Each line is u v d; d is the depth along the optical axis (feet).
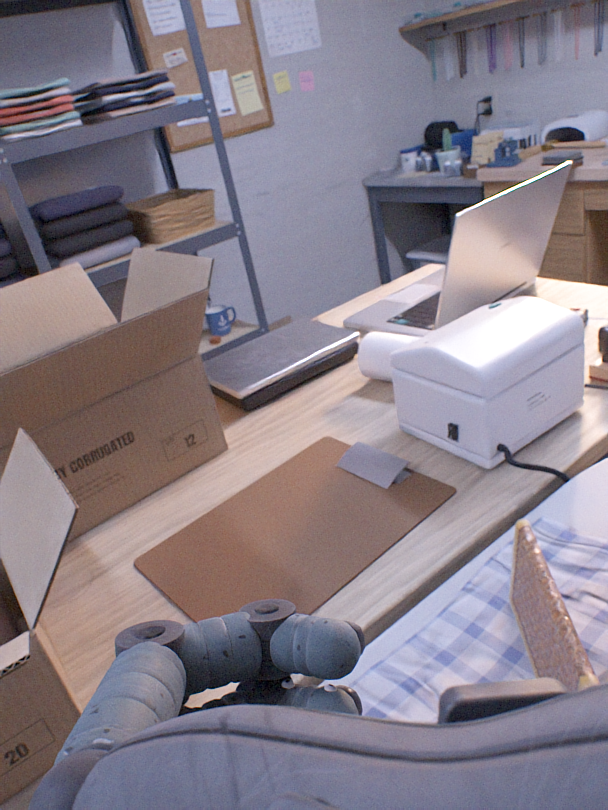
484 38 9.237
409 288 4.371
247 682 0.433
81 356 2.244
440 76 10.105
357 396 3.249
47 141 5.847
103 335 2.234
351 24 9.112
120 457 2.672
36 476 1.828
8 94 5.742
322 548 2.262
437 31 9.802
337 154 9.573
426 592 2.073
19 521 1.840
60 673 1.677
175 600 2.180
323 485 2.601
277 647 0.411
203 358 7.452
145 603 2.212
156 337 2.469
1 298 3.234
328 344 3.549
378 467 2.580
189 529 2.522
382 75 9.675
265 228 9.173
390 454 2.613
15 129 5.874
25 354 3.166
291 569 2.199
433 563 2.102
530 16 8.523
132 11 7.287
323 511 2.449
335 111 9.346
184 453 2.876
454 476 2.494
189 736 0.232
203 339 7.856
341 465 2.689
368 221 10.286
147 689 0.335
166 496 2.786
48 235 6.228
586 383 2.908
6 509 1.953
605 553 1.986
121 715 0.305
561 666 1.438
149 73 6.433
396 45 9.680
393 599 1.999
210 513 2.589
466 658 1.754
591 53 8.160
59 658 1.974
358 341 3.878
